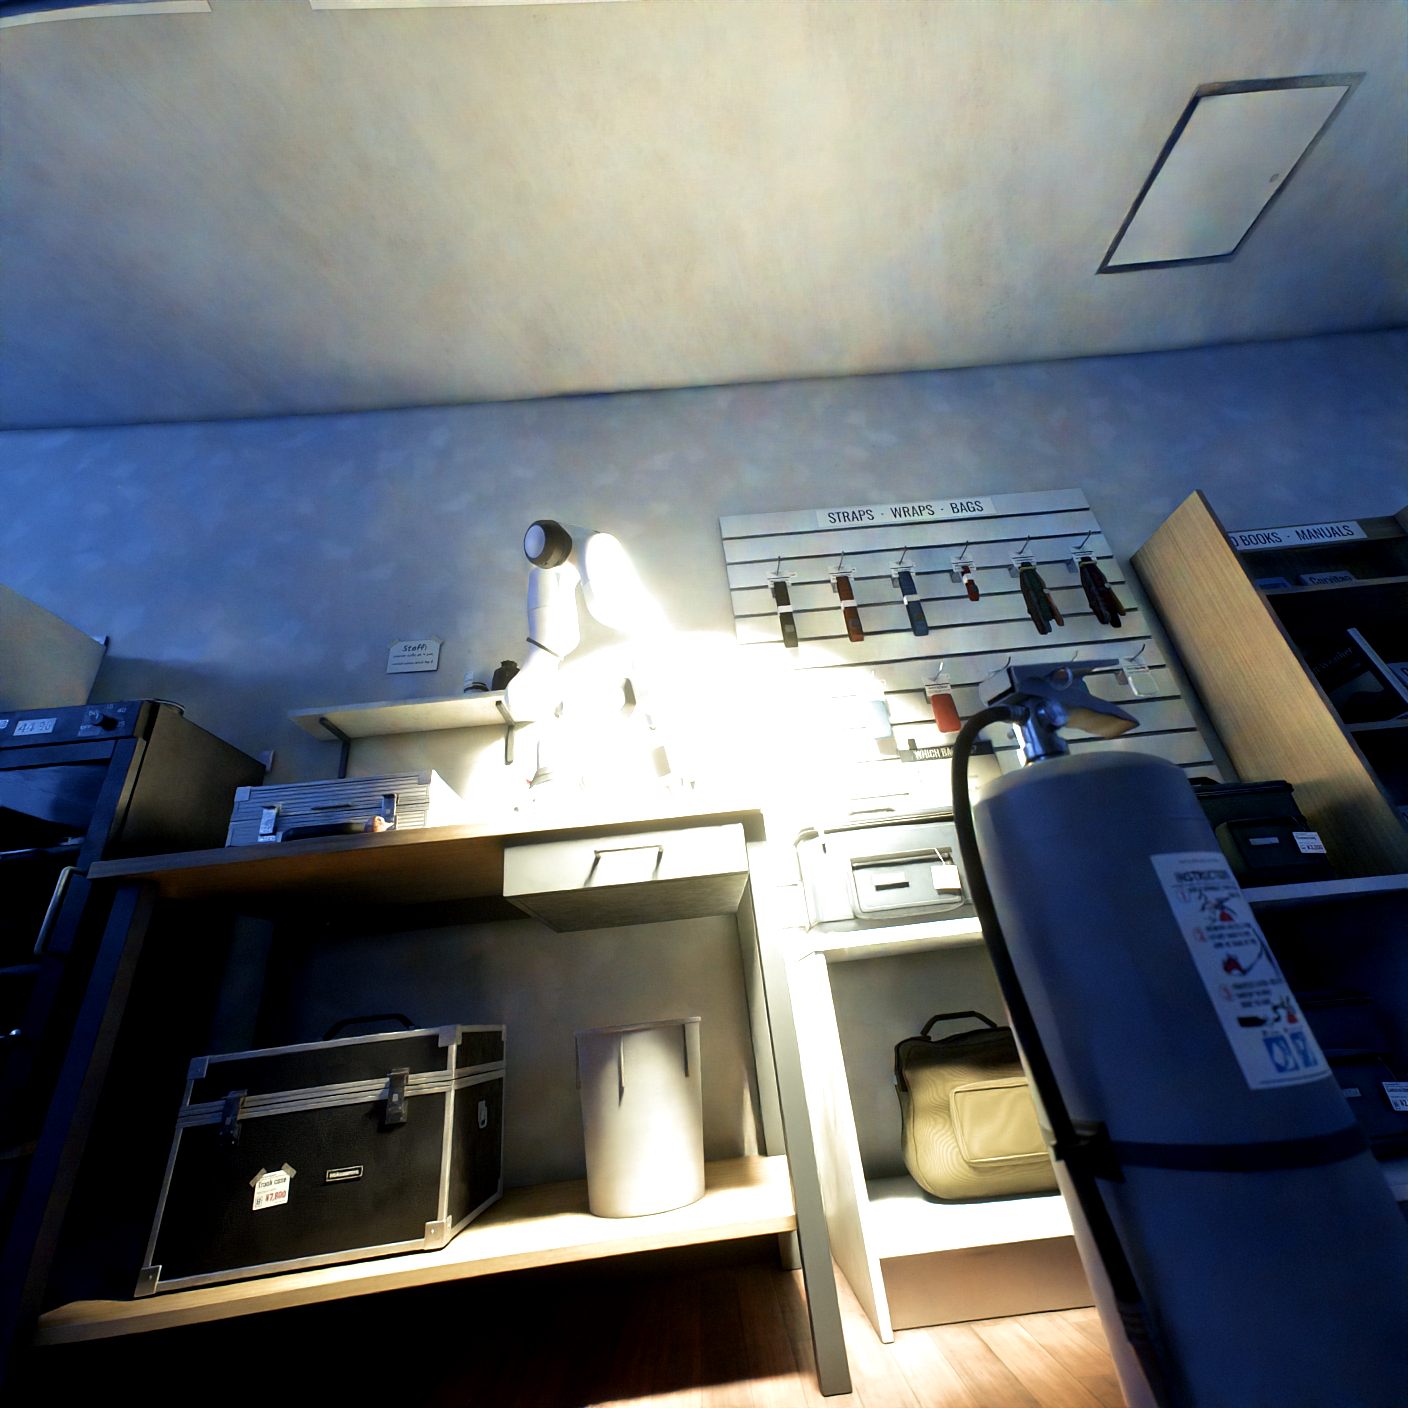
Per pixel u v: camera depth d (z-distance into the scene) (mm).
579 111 1681
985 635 1924
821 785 1718
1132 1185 443
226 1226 992
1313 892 1230
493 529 2130
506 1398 935
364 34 1526
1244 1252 403
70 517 2145
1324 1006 1267
